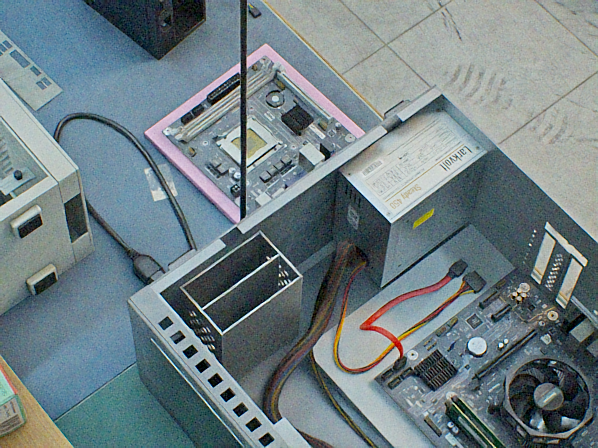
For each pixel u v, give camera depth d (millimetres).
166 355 1477
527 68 2830
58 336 1679
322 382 1640
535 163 2726
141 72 1858
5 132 1616
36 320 1688
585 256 1563
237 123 1806
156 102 1837
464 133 1616
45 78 1851
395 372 1633
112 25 1893
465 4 2902
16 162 1658
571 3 2909
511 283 1690
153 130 1802
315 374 1642
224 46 1880
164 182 1773
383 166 1593
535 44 2858
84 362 1664
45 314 1692
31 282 1667
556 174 2716
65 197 1597
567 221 1551
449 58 2838
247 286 1563
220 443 1503
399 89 2800
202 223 1754
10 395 1425
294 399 1645
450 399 1619
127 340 1678
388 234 1583
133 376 1657
